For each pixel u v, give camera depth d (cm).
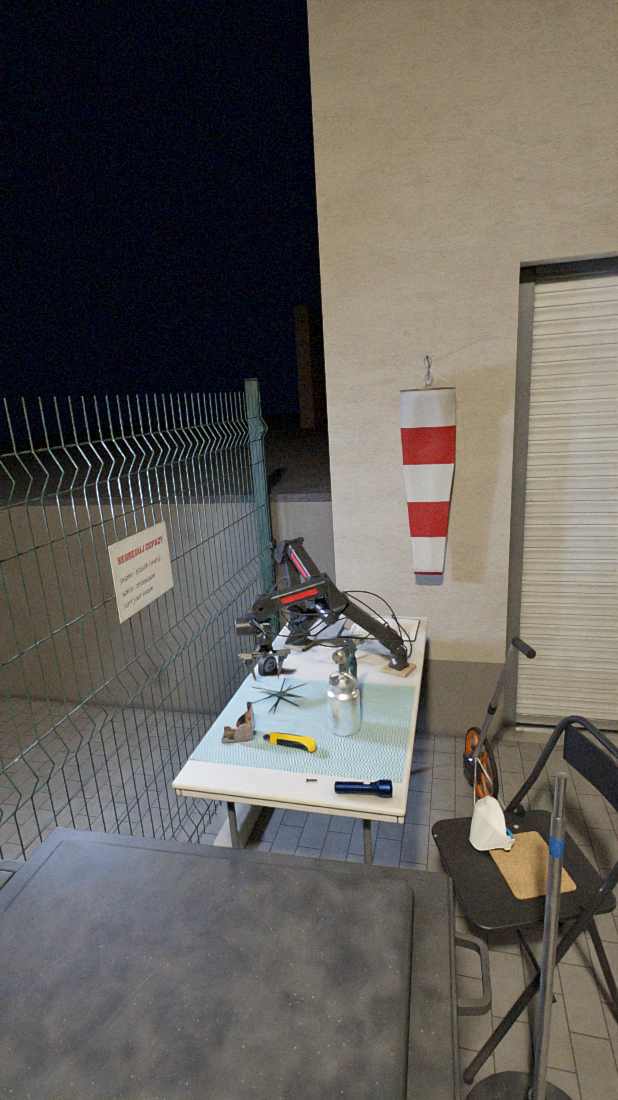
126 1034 61.5
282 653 185.3
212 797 147.7
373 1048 58.7
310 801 139.2
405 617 247.2
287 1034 60.5
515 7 200.0
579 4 195.6
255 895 77.8
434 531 246.7
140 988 66.3
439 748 276.5
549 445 251.0
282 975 66.8
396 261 231.8
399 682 192.5
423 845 218.4
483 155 214.5
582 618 268.3
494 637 266.0
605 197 208.9
